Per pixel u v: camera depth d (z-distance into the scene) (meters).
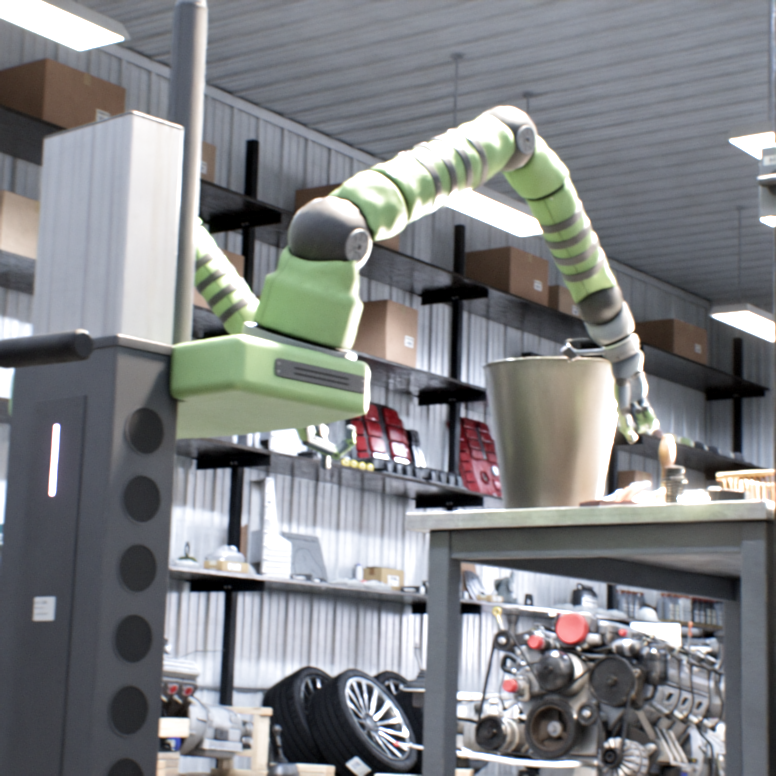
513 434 3.388
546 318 14.449
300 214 2.674
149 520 2.551
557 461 3.349
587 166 13.605
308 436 3.400
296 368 2.581
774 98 3.022
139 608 2.525
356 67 11.605
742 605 2.938
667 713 6.227
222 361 2.523
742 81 11.678
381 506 13.259
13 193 9.864
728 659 4.236
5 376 10.396
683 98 12.007
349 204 2.684
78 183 2.680
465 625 14.028
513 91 11.980
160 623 2.549
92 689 2.460
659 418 16.843
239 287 3.365
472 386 13.180
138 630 2.520
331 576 12.721
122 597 2.505
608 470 15.378
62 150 2.720
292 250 2.684
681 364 16.184
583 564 3.699
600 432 3.380
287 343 2.628
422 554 13.632
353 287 2.675
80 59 11.094
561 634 6.304
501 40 11.085
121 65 11.367
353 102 12.271
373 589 12.032
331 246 2.642
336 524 12.811
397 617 13.318
